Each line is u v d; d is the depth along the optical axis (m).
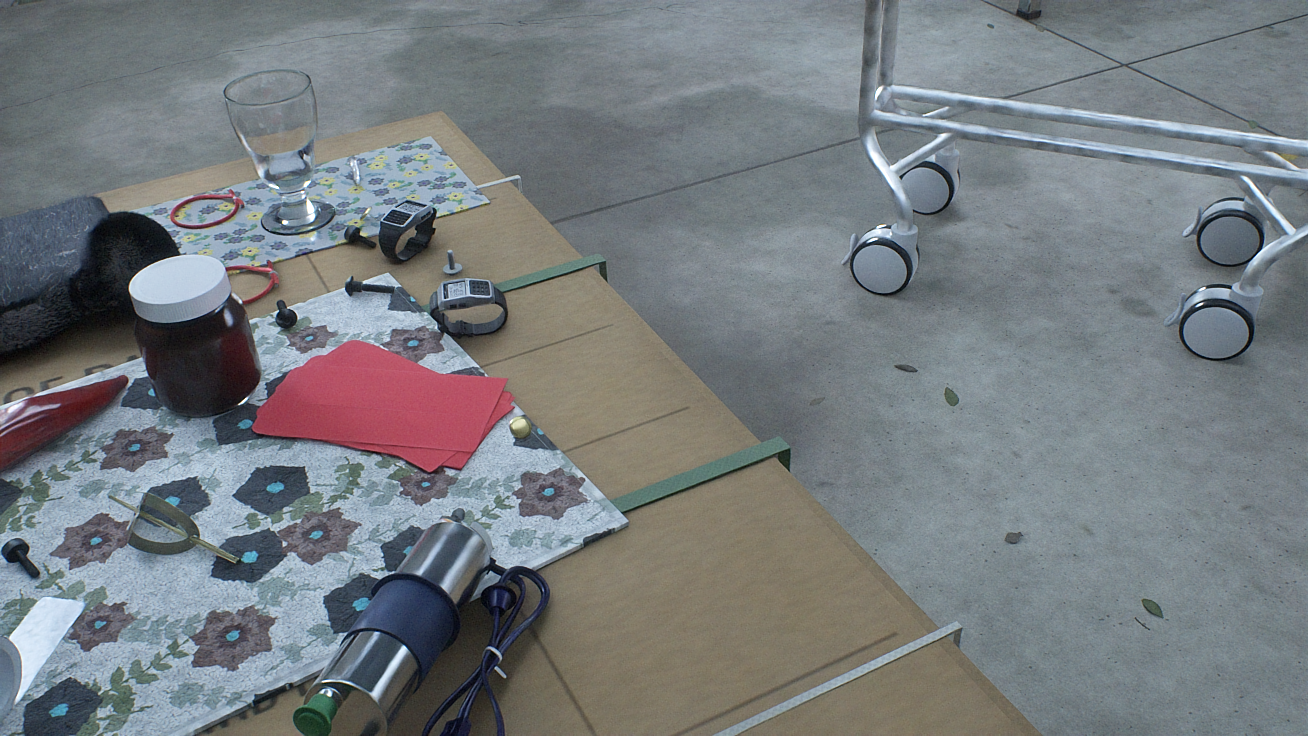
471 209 1.272
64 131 2.765
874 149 2.057
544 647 0.797
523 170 2.527
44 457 0.966
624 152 2.575
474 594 0.831
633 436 0.966
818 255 2.215
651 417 0.984
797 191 2.410
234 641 0.805
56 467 0.955
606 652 0.791
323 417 0.985
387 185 1.316
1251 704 1.398
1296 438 1.764
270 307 1.136
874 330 2.020
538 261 1.184
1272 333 1.971
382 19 3.256
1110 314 2.031
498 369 1.044
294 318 1.094
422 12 3.287
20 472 0.952
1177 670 1.440
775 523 0.881
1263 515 1.641
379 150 1.385
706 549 0.863
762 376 1.931
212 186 1.335
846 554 0.854
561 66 2.956
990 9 3.148
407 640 0.716
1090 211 2.305
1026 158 2.485
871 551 1.615
